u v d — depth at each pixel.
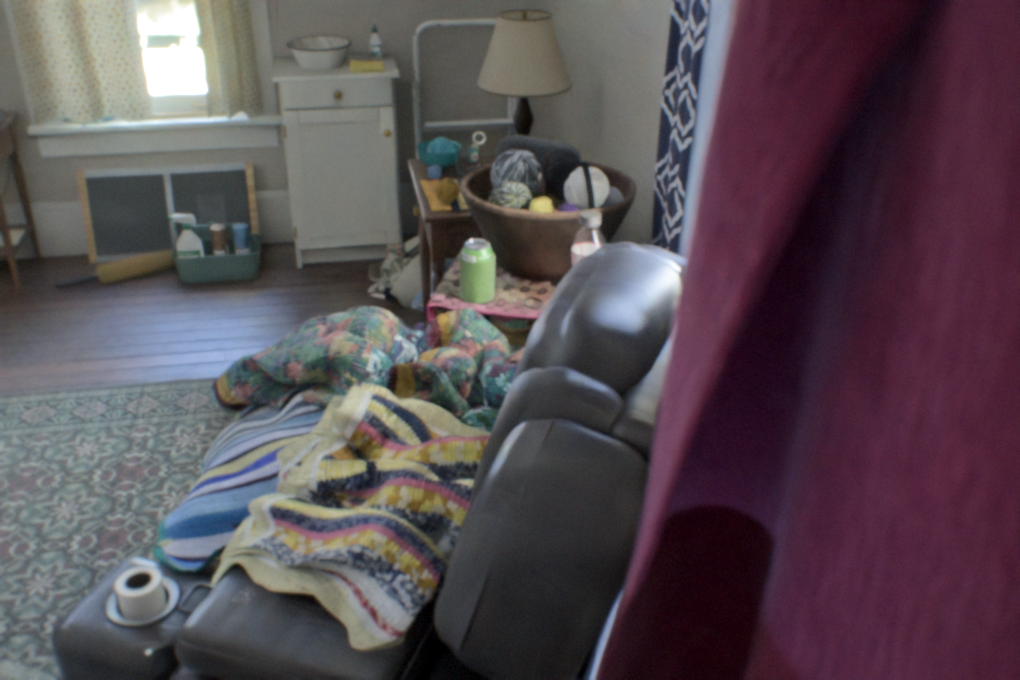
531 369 1.296
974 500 0.377
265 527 1.527
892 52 0.418
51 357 3.408
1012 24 0.327
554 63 2.829
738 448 0.614
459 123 3.984
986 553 0.373
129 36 3.719
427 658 1.380
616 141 2.927
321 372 1.796
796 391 0.559
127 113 3.825
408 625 1.350
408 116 4.158
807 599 0.505
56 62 3.774
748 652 0.686
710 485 0.635
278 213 4.242
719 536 0.658
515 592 1.187
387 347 1.896
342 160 3.874
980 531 0.375
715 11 1.756
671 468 0.514
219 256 3.890
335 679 1.308
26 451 2.905
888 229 0.419
